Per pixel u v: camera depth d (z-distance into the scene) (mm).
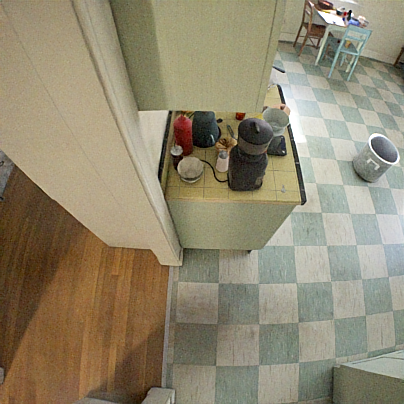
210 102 574
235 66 476
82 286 1720
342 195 2070
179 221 1297
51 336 1525
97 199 1098
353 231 1906
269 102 1323
